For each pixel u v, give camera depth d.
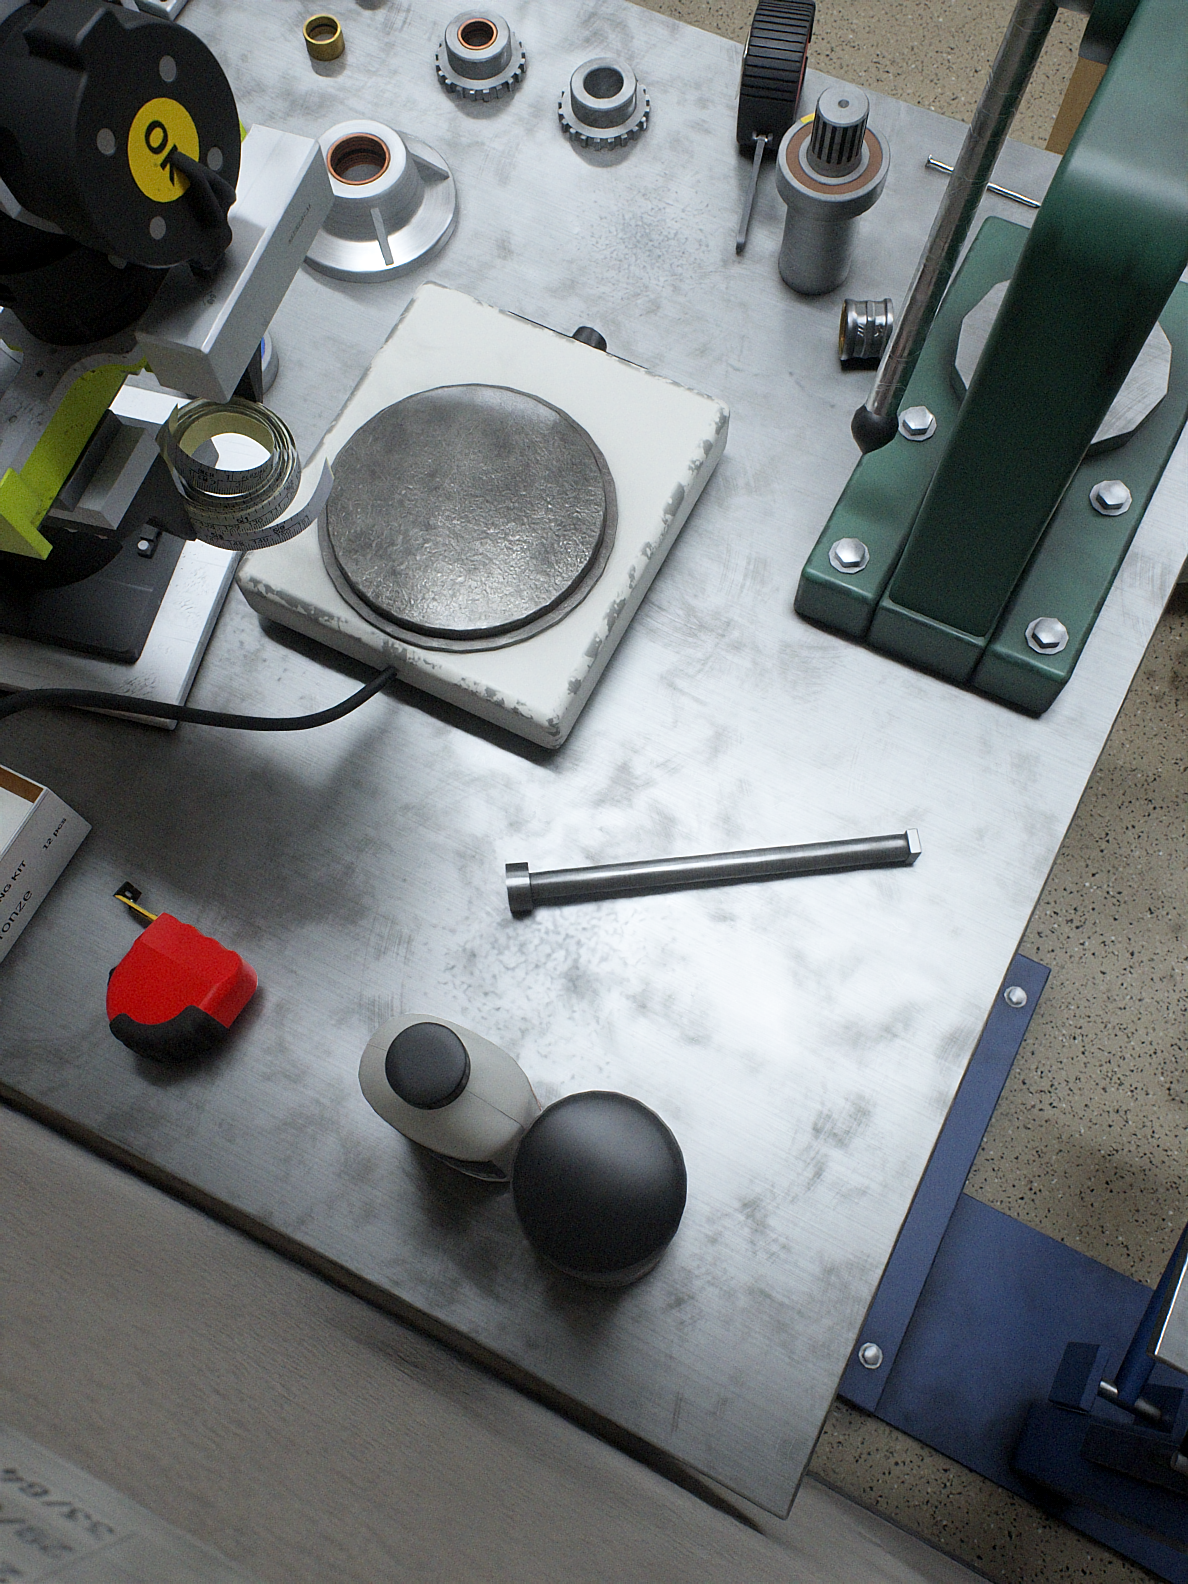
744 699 0.768
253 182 0.452
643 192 0.886
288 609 0.747
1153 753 1.708
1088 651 0.772
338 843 0.747
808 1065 0.700
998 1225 1.523
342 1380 0.429
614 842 0.743
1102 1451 1.180
